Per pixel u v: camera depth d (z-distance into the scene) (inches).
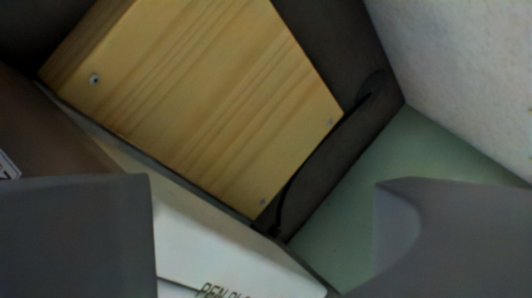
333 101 25.77
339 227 34.03
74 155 12.55
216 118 20.88
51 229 2.70
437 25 22.40
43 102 13.82
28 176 12.77
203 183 22.59
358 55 27.48
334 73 26.94
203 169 22.08
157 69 17.62
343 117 29.39
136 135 18.61
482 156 32.42
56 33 16.02
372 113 31.85
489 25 19.47
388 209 2.65
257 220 29.85
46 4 15.31
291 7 22.21
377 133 33.72
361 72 28.56
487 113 26.65
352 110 29.50
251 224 27.17
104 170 12.32
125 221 3.33
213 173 22.67
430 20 22.46
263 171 25.09
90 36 15.91
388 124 34.90
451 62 24.55
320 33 24.43
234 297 18.72
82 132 14.11
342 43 25.98
